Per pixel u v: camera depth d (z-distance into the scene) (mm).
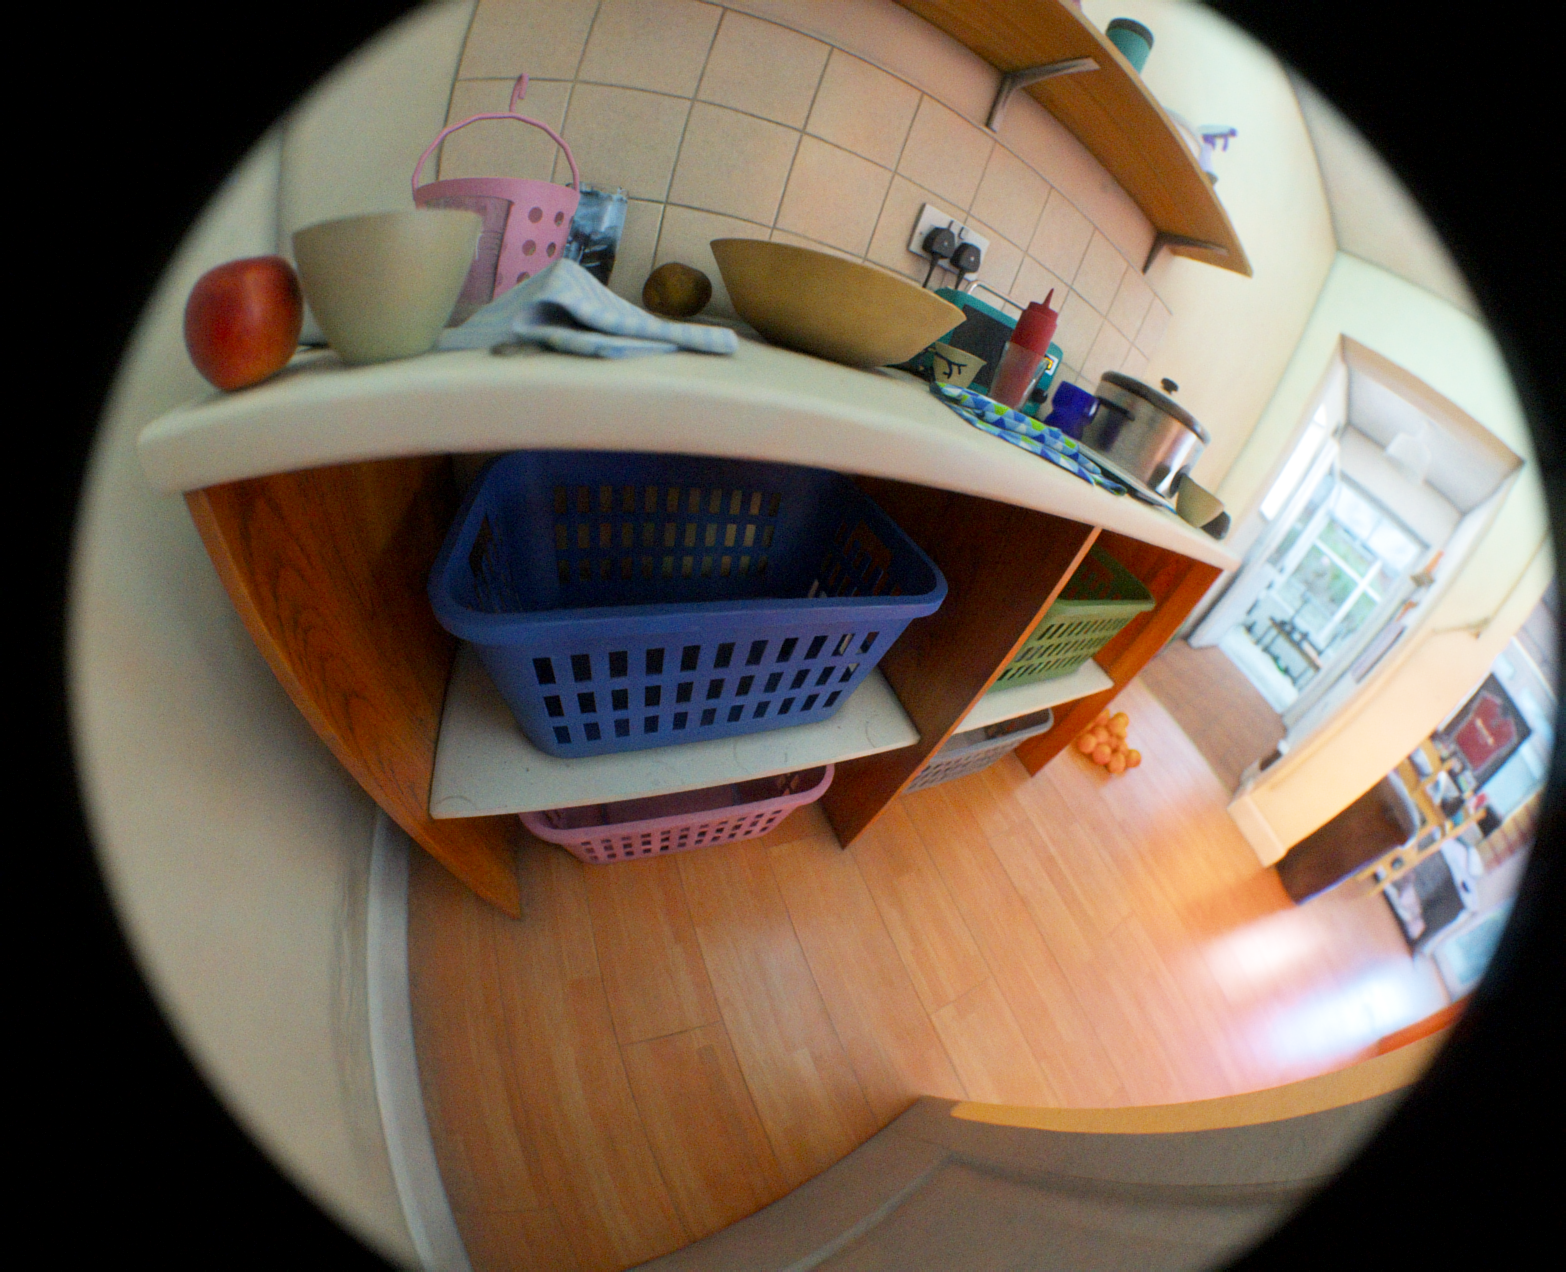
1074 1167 212
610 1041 538
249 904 193
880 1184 345
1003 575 533
